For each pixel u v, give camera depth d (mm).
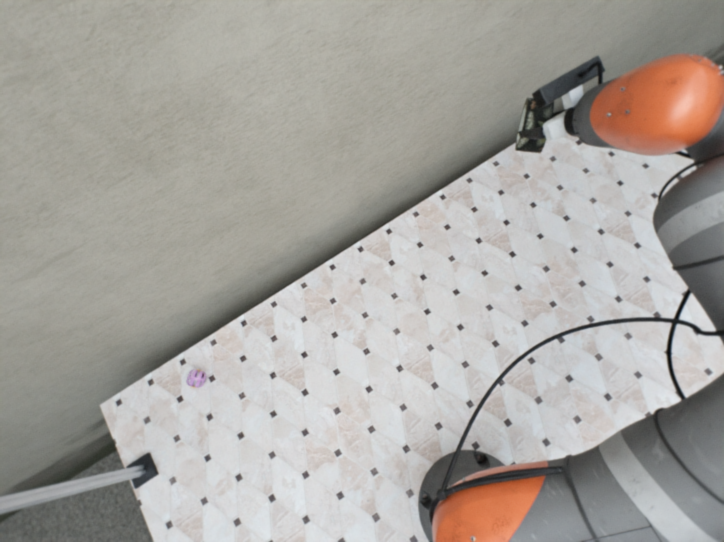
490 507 521
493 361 994
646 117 523
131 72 493
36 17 400
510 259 1070
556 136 732
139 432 1007
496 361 994
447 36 747
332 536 906
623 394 949
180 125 592
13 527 1684
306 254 1181
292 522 921
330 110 739
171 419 1011
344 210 1086
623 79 563
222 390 1023
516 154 1164
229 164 711
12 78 431
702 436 405
